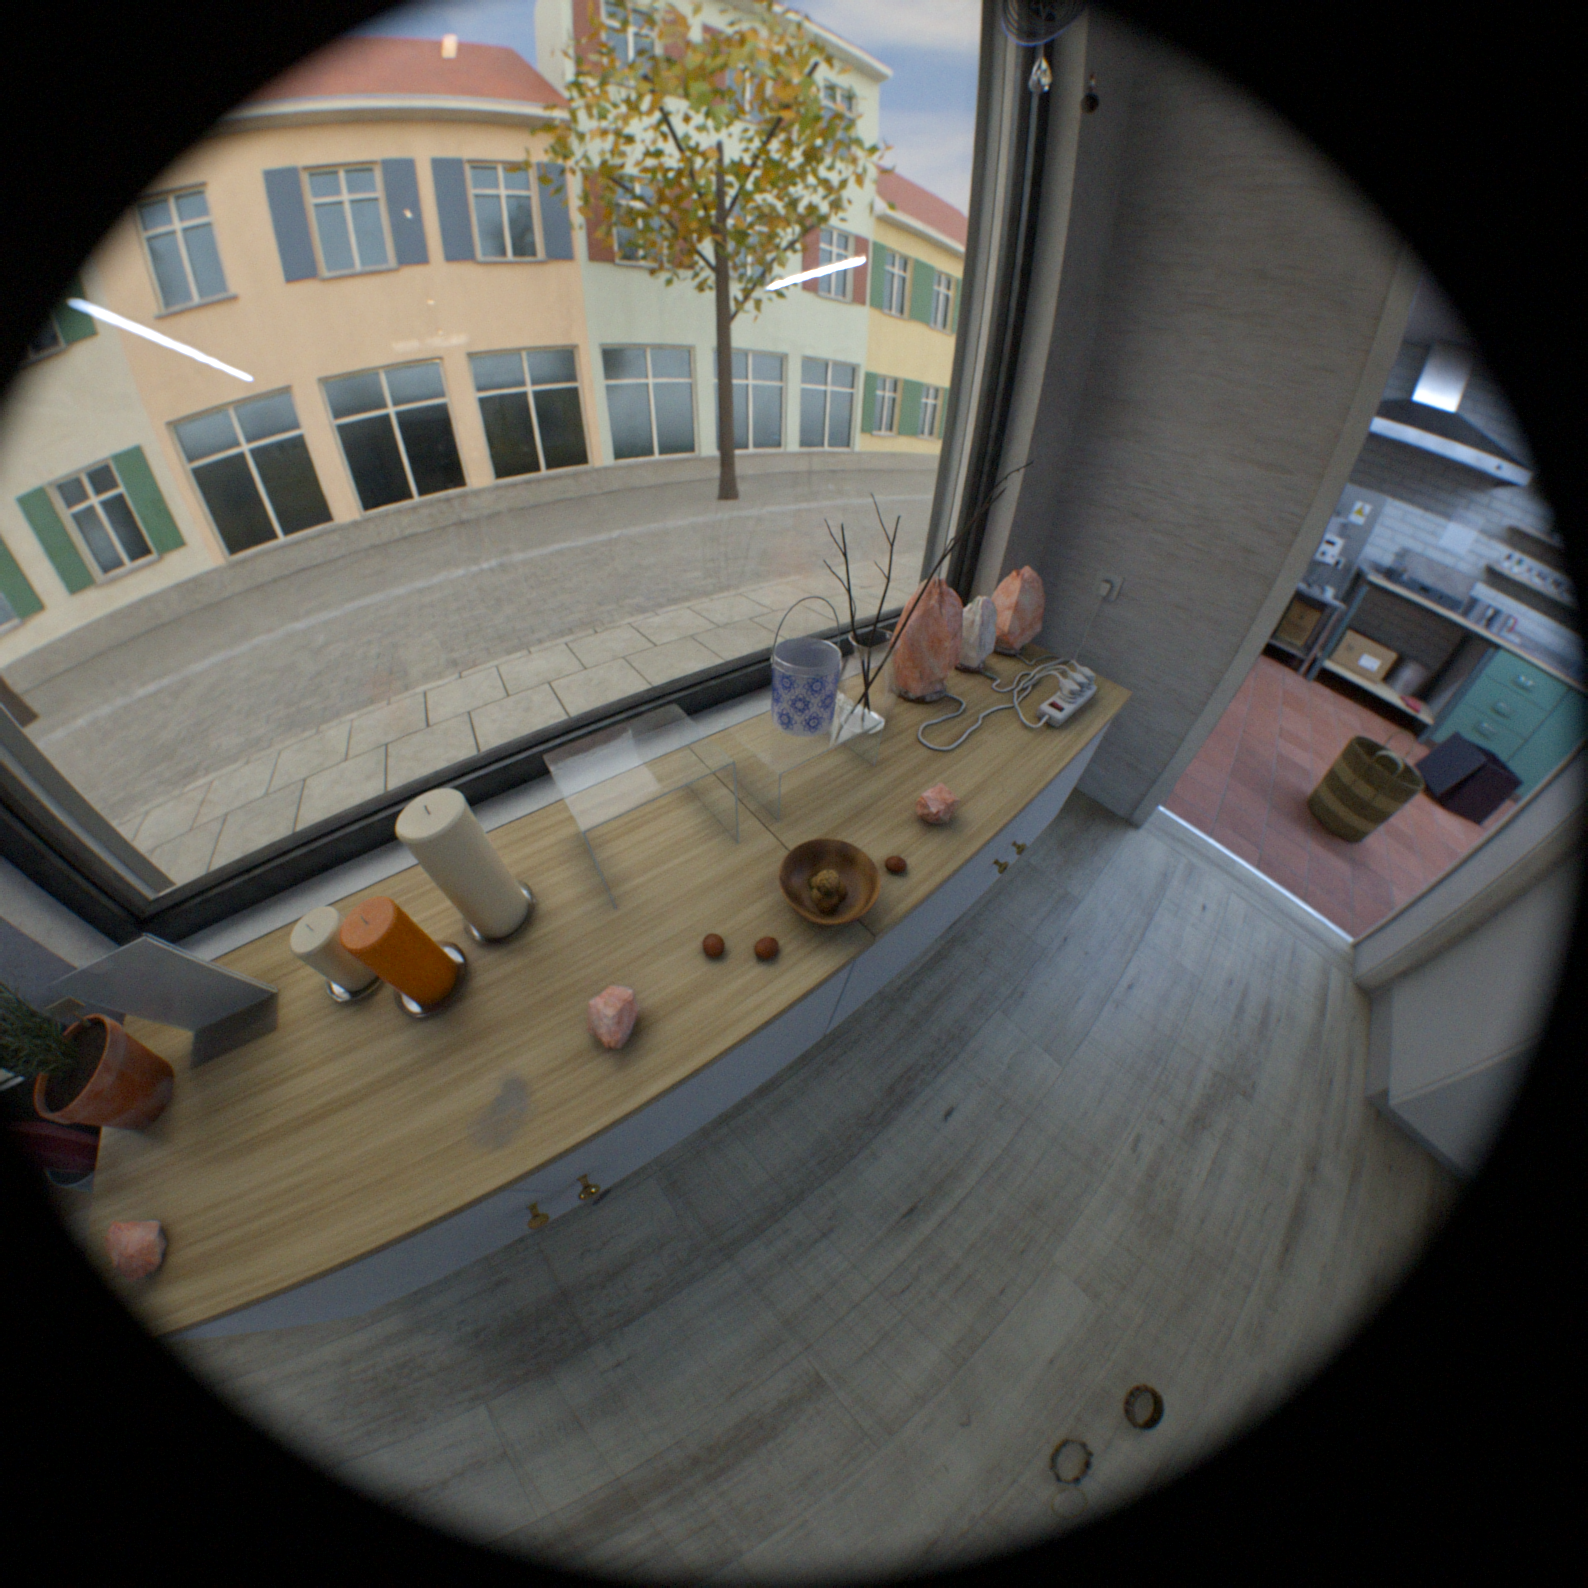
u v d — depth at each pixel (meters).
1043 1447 0.302
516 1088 0.387
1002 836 0.805
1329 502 0.607
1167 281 0.654
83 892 0.327
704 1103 0.605
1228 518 0.818
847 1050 0.884
